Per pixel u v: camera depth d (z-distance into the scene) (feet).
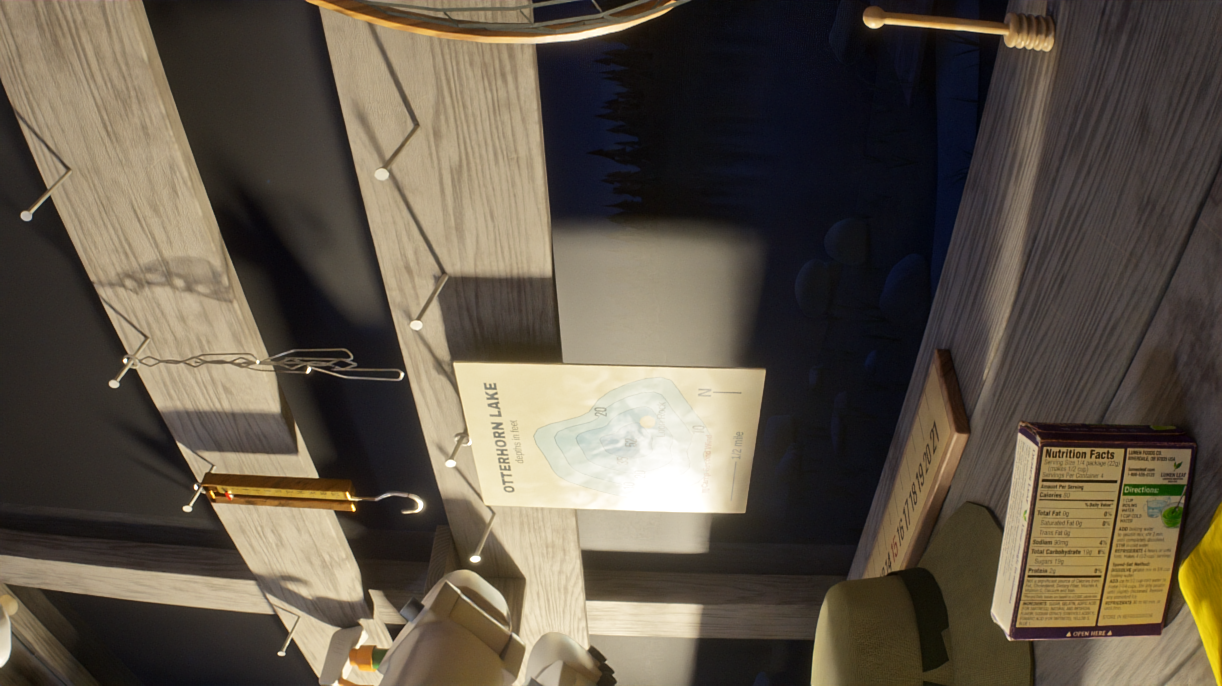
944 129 18.366
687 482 2.720
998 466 1.901
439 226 2.179
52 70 1.857
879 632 1.874
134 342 2.538
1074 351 1.523
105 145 2.020
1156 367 1.225
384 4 1.605
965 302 2.151
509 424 2.568
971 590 1.827
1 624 0.299
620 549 3.897
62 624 5.009
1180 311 1.154
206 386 2.666
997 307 1.926
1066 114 1.525
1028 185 1.730
